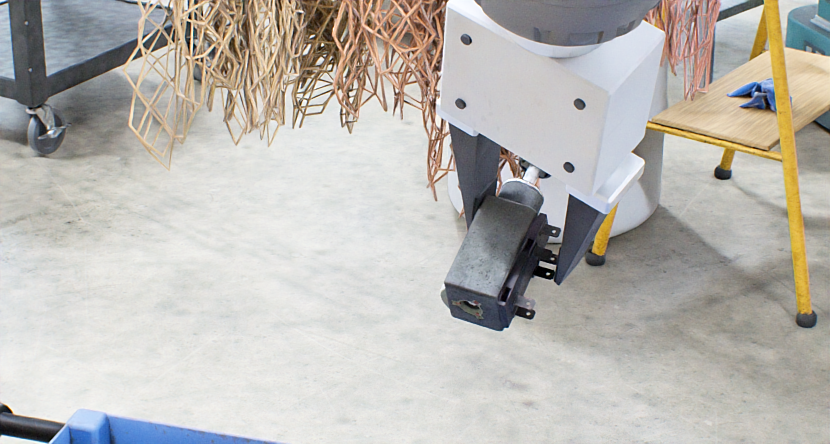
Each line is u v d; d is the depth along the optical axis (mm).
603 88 802
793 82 3657
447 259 3682
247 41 2404
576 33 773
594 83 804
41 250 3727
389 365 3259
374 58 2308
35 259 3685
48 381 3199
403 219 3872
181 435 1321
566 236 923
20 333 3374
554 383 3193
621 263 3660
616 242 3757
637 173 885
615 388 3175
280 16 2332
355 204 3949
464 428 3048
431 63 2291
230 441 1310
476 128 884
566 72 809
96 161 4193
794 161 3304
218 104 4551
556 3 747
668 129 3450
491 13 778
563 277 953
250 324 3412
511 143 873
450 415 3090
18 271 3631
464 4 831
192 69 2363
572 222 910
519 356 3289
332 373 3231
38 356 3288
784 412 3087
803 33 4322
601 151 836
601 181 864
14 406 3113
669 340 3344
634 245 3742
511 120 860
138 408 3111
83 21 4582
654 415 3084
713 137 3398
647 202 3775
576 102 816
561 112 831
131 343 3338
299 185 4051
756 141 3343
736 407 3106
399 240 3770
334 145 4280
